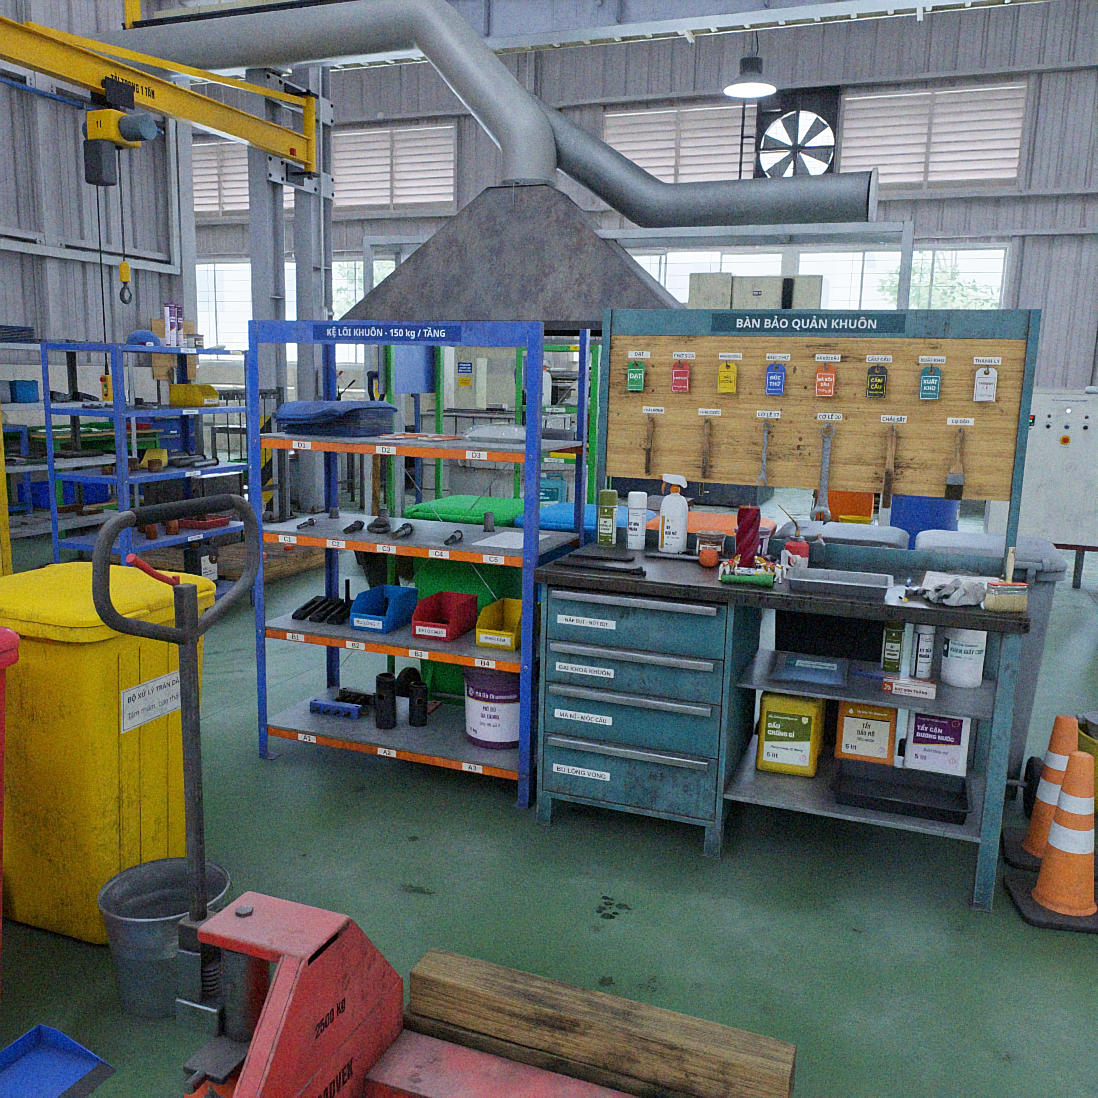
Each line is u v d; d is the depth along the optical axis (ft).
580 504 11.867
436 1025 6.888
